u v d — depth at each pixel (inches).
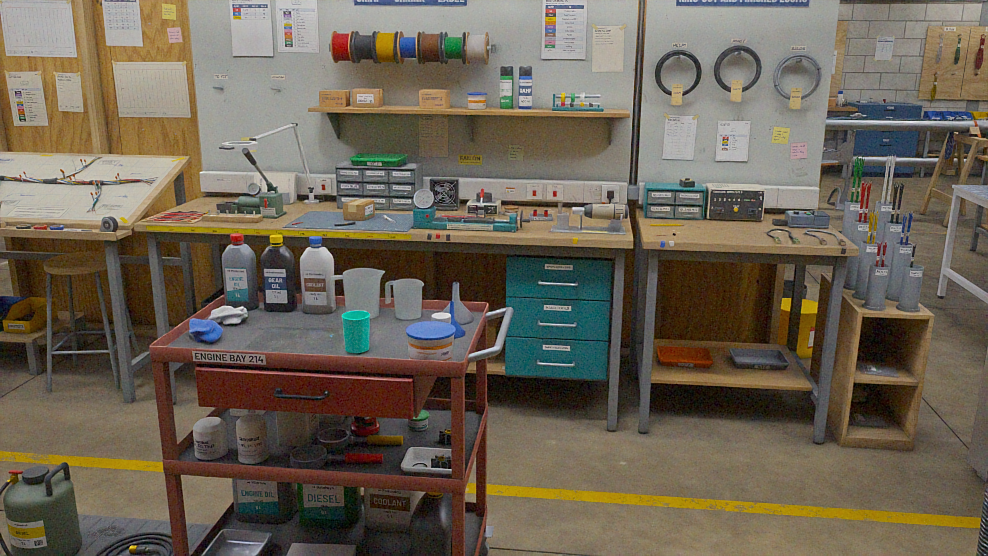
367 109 153.33
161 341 88.65
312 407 85.11
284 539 102.58
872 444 140.72
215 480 129.45
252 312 100.66
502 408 155.40
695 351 158.42
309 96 162.74
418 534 90.83
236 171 168.71
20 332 170.46
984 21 415.11
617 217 139.49
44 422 148.47
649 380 142.78
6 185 164.39
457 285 97.23
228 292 100.69
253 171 168.28
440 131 161.46
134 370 156.96
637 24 163.13
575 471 132.91
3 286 228.85
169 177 164.82
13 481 101.88
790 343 163.09
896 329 147.89
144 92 178.77
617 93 155.62
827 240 135.77
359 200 150.11
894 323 148.96
